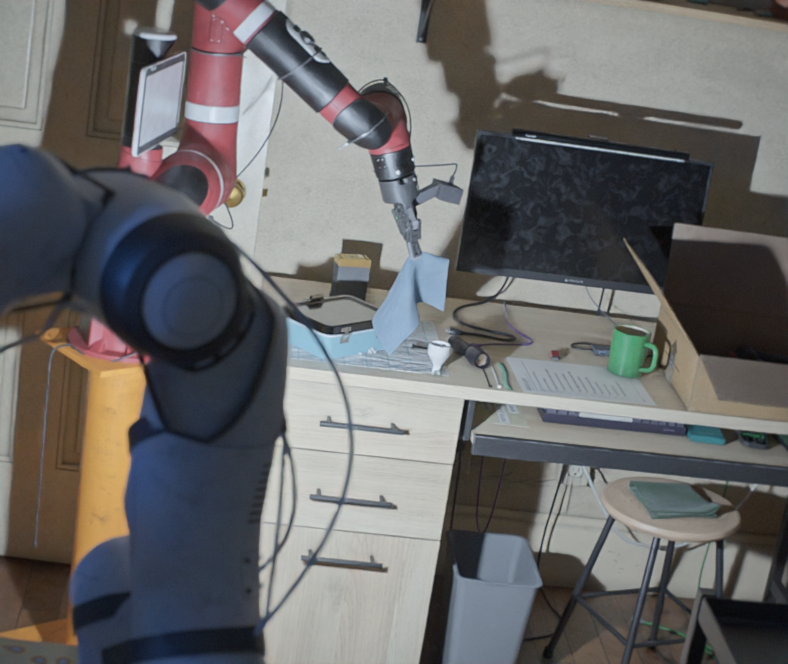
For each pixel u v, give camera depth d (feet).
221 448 4.129
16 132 12.073
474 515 13.903
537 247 12.502
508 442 11.282
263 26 9.960
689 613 12.678
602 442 11.552
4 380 12.694
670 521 11.936
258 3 9.968
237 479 4.175
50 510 12.987
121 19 11.870
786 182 13.229
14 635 11.912
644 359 11.799
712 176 13.173
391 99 10.472
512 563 12.664
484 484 13.858
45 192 3.737
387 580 11.565
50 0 11.799
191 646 4.106
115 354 10.408
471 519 13.898
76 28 11.858
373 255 13.187
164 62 10.106
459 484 13.842
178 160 10.307
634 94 12.927
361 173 12.977
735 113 13.026
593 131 12.997
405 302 10.974
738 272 12.277
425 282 11.113
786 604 7.933
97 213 3.895
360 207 13.060
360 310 11.622
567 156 12.298
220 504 4.172
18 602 12.476
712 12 12.040
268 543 11.418
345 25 12.613
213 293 3.768
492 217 12.406
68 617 11.207
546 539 13.988
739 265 12.267
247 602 4.246
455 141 12.949
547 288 13.369
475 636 11.983
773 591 13.745
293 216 13.046
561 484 13.906
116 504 10.860
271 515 11.355
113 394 10.608
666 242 12.557
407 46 12.694
